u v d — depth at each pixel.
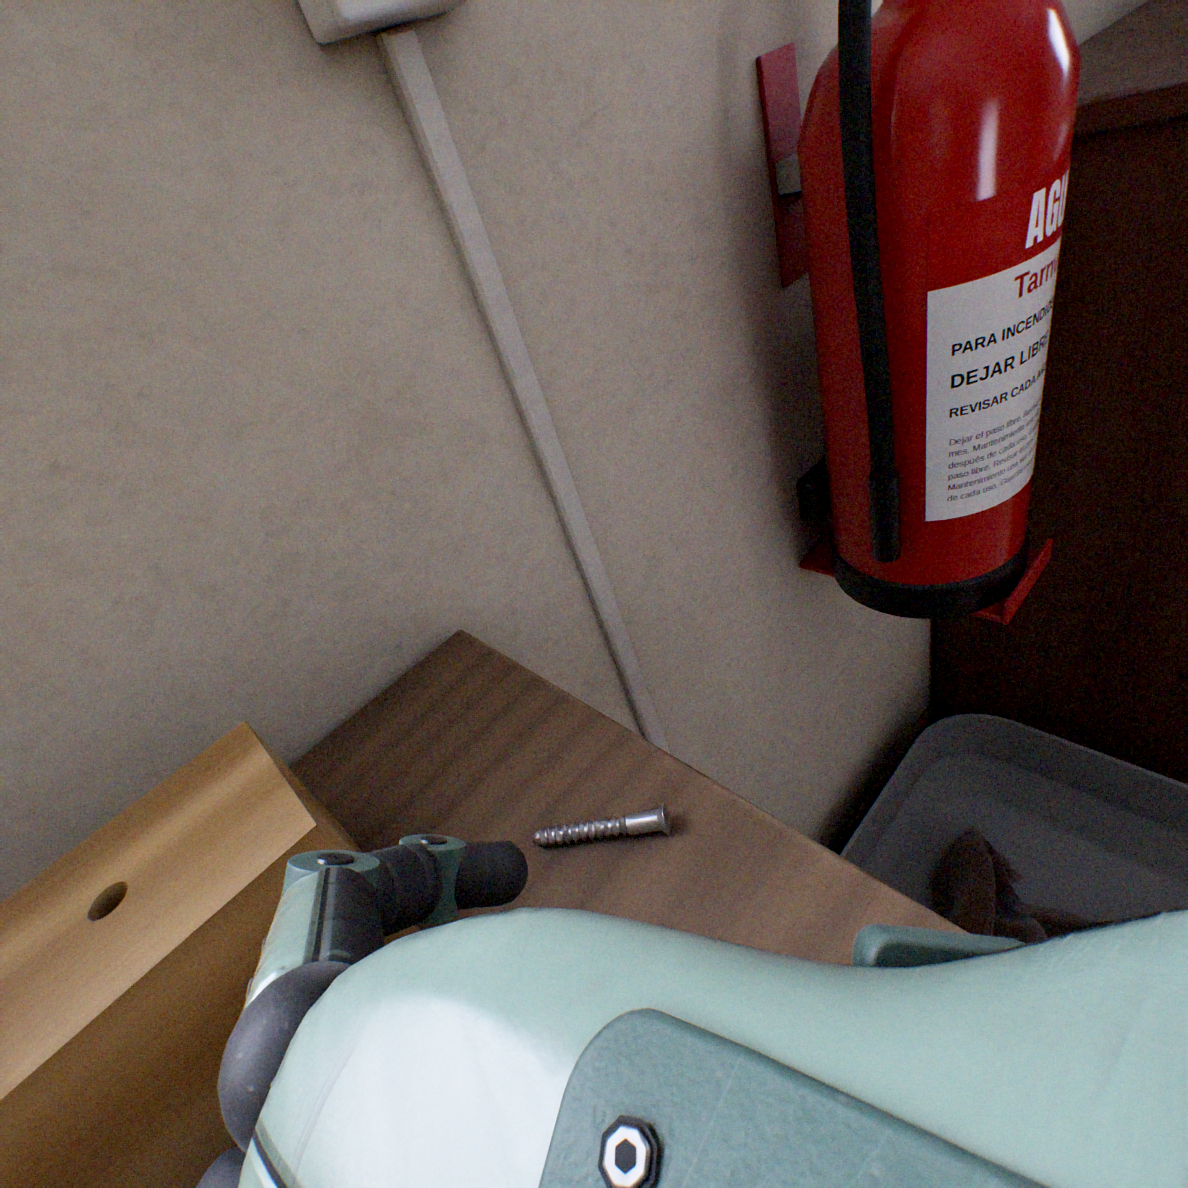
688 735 0.564
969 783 0.947
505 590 0.383
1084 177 0.527
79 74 0.208
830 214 0.382
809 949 0.180
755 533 0.551
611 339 0.387
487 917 0.053
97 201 0.219
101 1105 0.156
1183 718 0.740
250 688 0.298
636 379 0.410
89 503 0.239
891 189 0.349
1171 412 0.579
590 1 0.321
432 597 0.350
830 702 0.758
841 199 0.370
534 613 0.404
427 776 0.275
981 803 0.945
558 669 0.432
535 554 0.391
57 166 0.210
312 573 0.303
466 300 0.318
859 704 0.822
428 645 0.357
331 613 0.314
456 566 0.355
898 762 0.971
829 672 0.733
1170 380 0.566
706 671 0.556
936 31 0.314
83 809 0.264
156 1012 0.159
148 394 0.243
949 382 0.399
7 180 0.204
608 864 0.218
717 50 0.384
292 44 0.244
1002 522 0.465
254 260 0.254
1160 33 0.607
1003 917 0.817
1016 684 0.877
